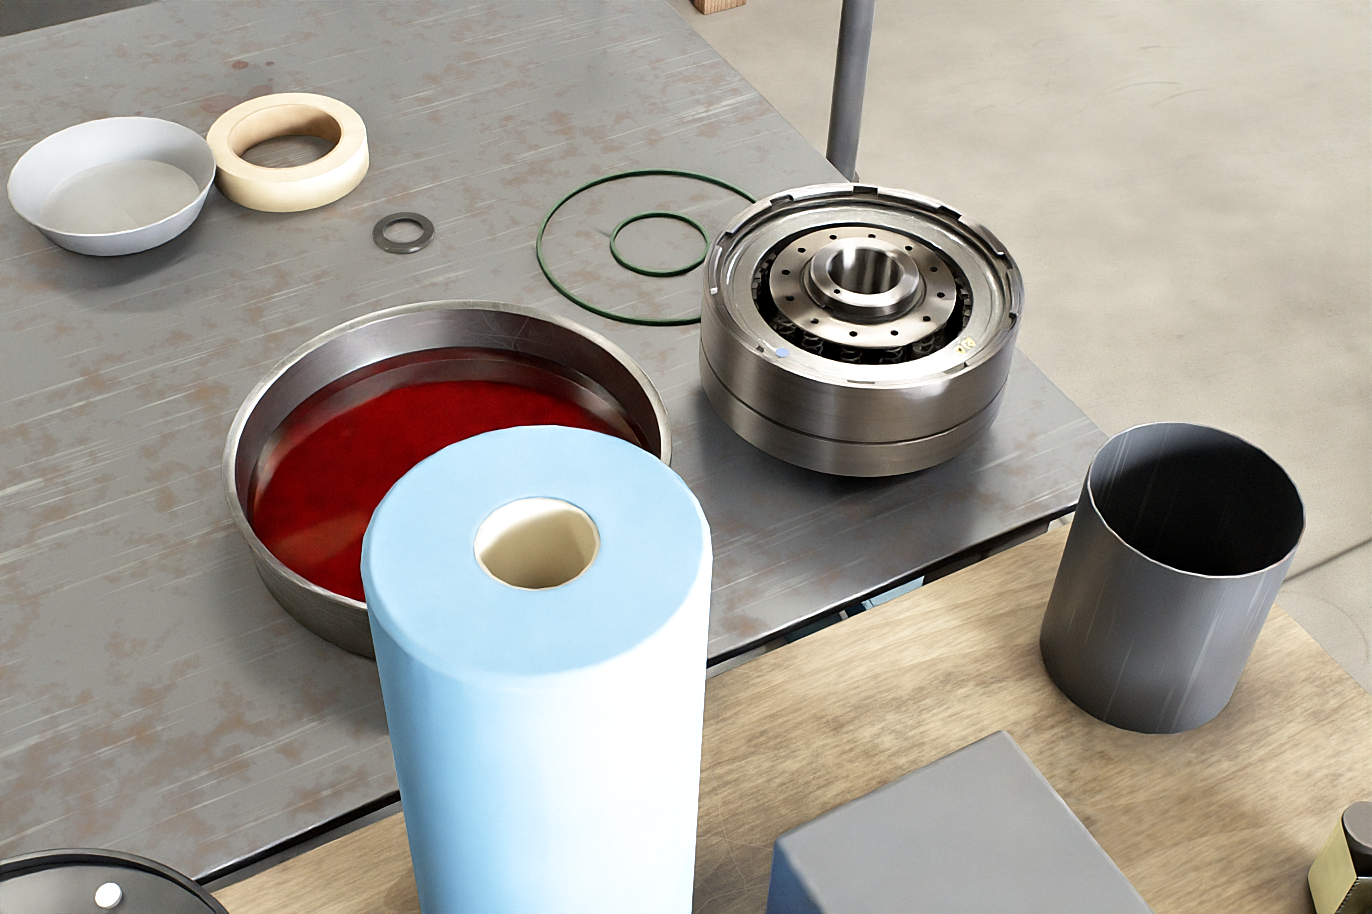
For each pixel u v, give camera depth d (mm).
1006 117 2706
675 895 642
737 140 1149
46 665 813
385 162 1119
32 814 754
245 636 830
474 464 559
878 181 2570
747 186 1111
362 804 763
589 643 506
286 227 1065
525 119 1160
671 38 1241
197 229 1061
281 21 1241
